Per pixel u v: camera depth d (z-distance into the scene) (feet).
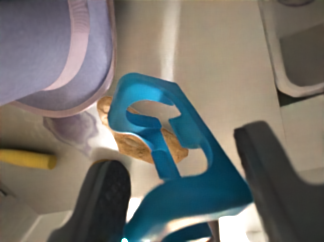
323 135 0.731
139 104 0.794
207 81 0.699
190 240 0.224
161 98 0.326
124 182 0.266
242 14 0.576
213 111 0.756
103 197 0.214
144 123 0.365
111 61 0.679
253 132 0.191
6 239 5.435
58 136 0.965
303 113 0.701
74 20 0.579
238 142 0.199
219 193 0.181
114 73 0.679
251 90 0.689
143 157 0.871
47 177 1.160
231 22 0.592
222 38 0.619
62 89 0.798
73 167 1.070
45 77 0.594
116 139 0.839
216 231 2.296
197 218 0.174
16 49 0.435
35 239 4.491
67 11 0.553
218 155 0.226
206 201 0.171
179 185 0.169
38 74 0.548
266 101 0.701
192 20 0.607
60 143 0.989
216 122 0.778
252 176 0.166
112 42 0.642
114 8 0.566
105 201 0.212
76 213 0.198
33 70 0.518
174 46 0.656
